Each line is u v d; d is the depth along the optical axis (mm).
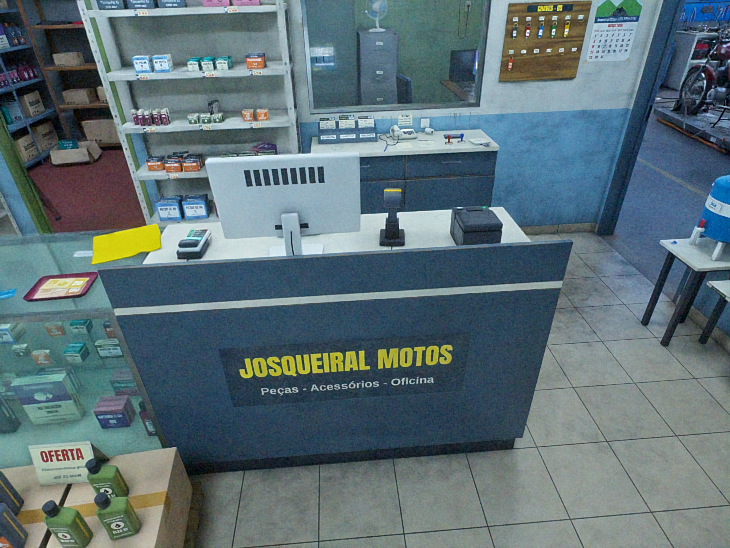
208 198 3380
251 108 3059
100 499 1292
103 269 1376
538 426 2139
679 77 8294
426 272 1467
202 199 3073
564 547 1679
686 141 5795
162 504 1472
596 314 2844
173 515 1550
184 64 2879
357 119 3161
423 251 1423
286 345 1589
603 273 3239
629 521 1753
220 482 1937
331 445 1903
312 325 1550
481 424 1900
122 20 2734
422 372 1709
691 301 2662
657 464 1956
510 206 3612
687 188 4504
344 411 1795
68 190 4892
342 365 1660
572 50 3005
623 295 3008
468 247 1431
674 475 1911
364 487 1901
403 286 1490
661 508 1793
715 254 2281
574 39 2970
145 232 1909
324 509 1825
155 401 1691
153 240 1843
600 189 3588
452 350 1659
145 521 1426
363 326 1569
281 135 3170
